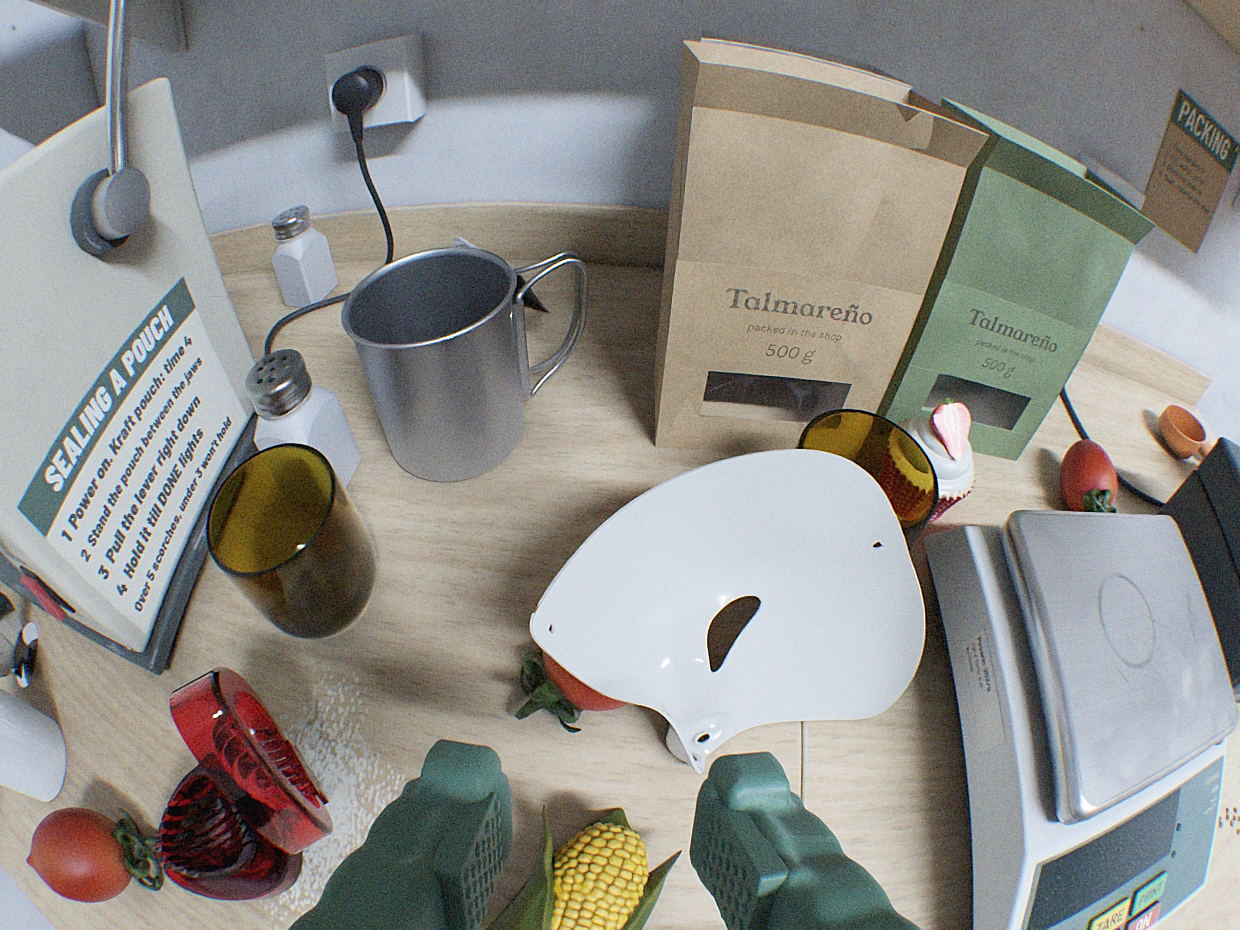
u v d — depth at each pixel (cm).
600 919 14.7
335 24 31.9
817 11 30.2
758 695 24.7
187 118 36.4
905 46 30.6
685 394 32.6
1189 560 20.4
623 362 41.5
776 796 9.5
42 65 18.7
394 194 47.0
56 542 14.6
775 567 23.3
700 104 19.5
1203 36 14.2
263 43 31.8
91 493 17.3
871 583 23.4
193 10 26.1
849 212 22.9
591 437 36.5
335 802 20.7
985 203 23.2
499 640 27.4
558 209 47.1
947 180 20.6
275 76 35.1
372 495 32.8
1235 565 19.4
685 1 31.5
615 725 24.8
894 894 18.4
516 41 35.1
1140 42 19.4
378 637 26.9
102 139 12.9
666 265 32.1
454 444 31.1
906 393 34.8
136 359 20.1
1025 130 32.7
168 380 23.2
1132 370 47.8
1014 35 25.8
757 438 35.2
